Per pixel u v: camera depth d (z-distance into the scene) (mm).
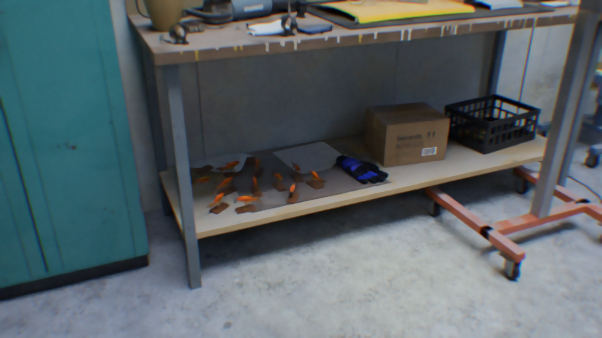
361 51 2441
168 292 1845
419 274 1940
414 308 1773
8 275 1732
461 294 1839
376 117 2257
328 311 1759
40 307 1773
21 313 1747
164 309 1766
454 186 2566
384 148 2212
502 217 2305
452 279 1914
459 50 2673
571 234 2185
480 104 2645
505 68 2855
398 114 2277
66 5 1468
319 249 2083
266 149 2455
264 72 2286
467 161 2308
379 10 1859
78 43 1522
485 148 2354
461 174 2199
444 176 2176
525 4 2189
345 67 2442
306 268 1971
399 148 2227
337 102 2506
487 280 1910
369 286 1877
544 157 1970
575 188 2550
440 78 2700
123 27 1974
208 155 2345
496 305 1788
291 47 1575
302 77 2372
